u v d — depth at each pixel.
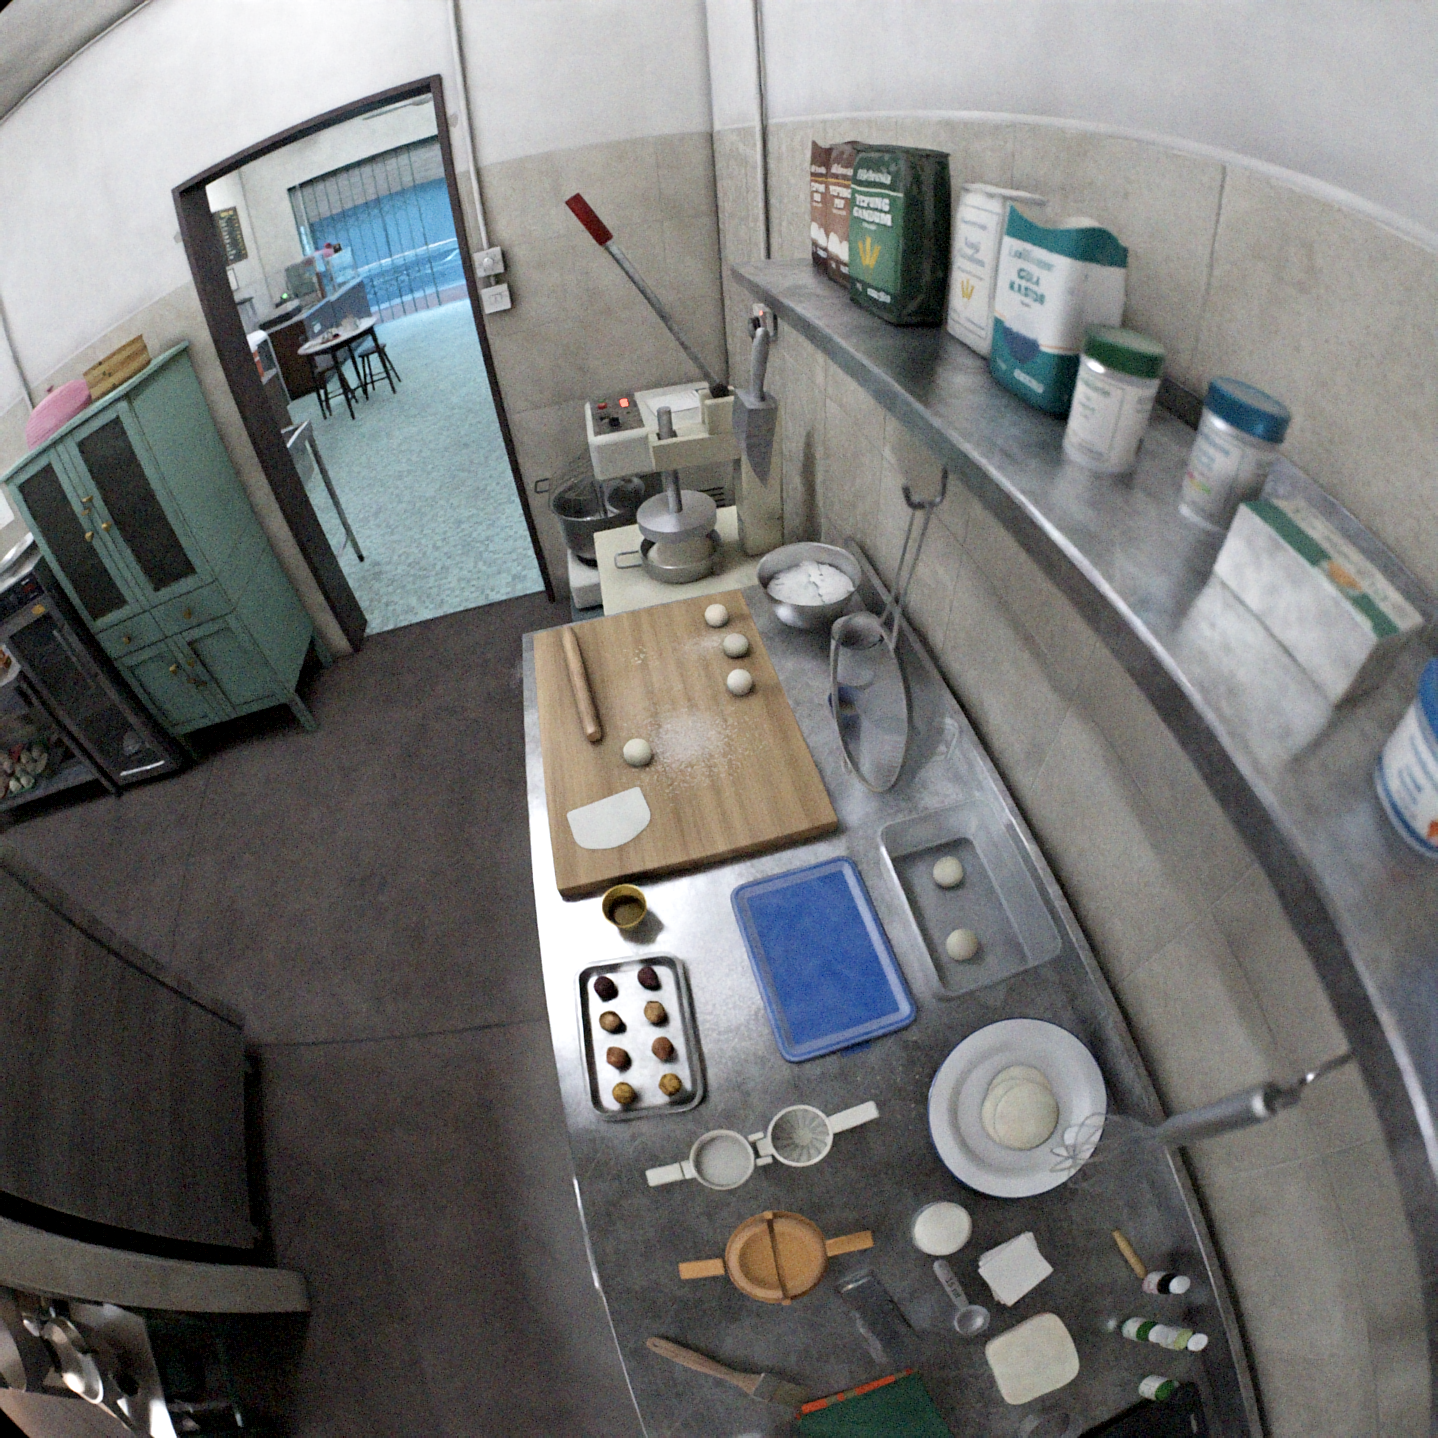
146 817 2.023
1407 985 0.144
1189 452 0.405
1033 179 0.492
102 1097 0.731
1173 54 0.247
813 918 0.877
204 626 1.783
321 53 0.905
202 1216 0.841
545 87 1.267
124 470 1.293
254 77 0.856
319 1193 1.193
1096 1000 0.708
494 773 2.138
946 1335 0.496
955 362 0.504
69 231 0.854
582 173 1.519
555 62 1.208
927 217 0.491
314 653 2.532
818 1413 0.429
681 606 1.289
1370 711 0.233
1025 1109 0.667
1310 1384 0.203
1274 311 0.308
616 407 1.926
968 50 0.463
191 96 0.781
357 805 2.063
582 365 2.019
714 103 1.403
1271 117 0.210
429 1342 0.951
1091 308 0.358
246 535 1.911
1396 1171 0.114
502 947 1.729
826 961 0.834
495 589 2.808
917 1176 0.644
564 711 1.123
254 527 1.973
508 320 1.824
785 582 1.287
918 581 1.106
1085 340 0.335
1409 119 0.102
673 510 1.532
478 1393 0.867
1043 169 0.470
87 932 0.890
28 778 1.874
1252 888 0.470
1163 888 0.607
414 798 2.079
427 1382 0.863
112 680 1.730
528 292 1.773
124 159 0.803
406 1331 0.962
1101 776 0.701
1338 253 0.227
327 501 3.633
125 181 0.868
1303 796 0.207
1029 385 0.431
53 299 0.991
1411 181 0.136
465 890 1.849
